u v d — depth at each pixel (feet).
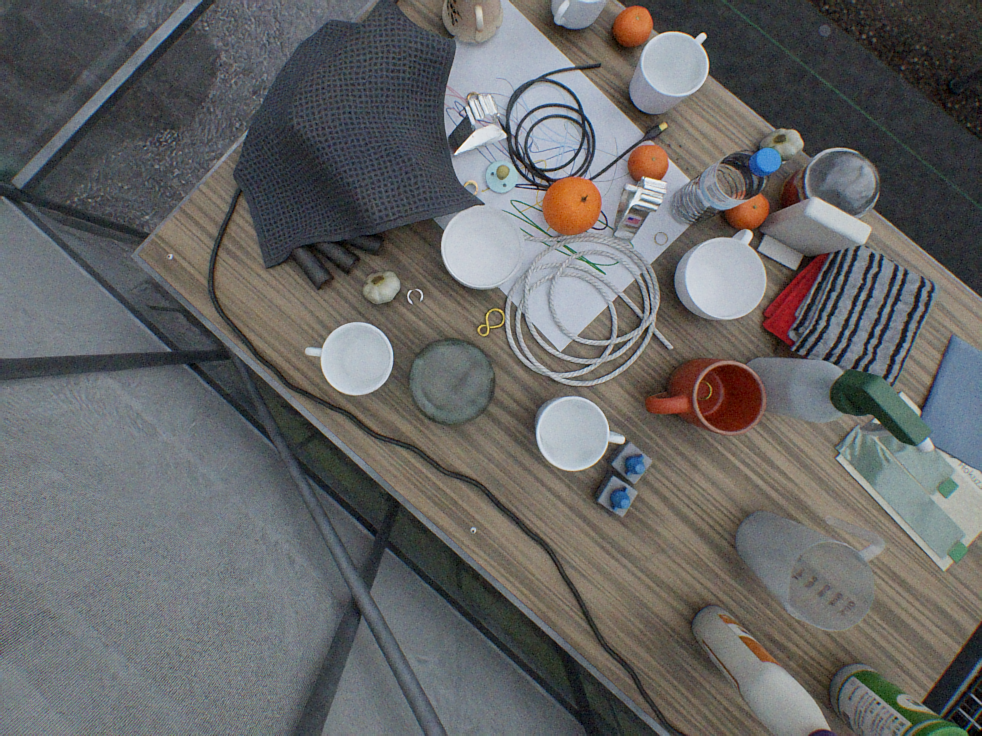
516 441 2.108
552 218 2.022
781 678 1.617
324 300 2.154
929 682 2.031
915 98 4.782
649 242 2.174
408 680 1.613
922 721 1.682
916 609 2.055
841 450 2.106
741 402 1.982
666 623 2.049
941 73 4.810
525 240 2.173
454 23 2.130
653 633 2.046
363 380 2.054
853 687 1.938
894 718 1.746
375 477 2.133
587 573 2.065
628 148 2.187
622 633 2.046
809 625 2.049
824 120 4.762
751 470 2.099
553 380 2.128
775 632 2.047
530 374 2.130
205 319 2.186
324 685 1.430
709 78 2.239
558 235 2.176
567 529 2.079
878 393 1.499
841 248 1.963
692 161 2.206
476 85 2.229
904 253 2.175
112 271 4.640
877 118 4.765
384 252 2.171
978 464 2.093
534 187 2.192
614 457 2.053
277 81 2.088
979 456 2.096
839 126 4.758
